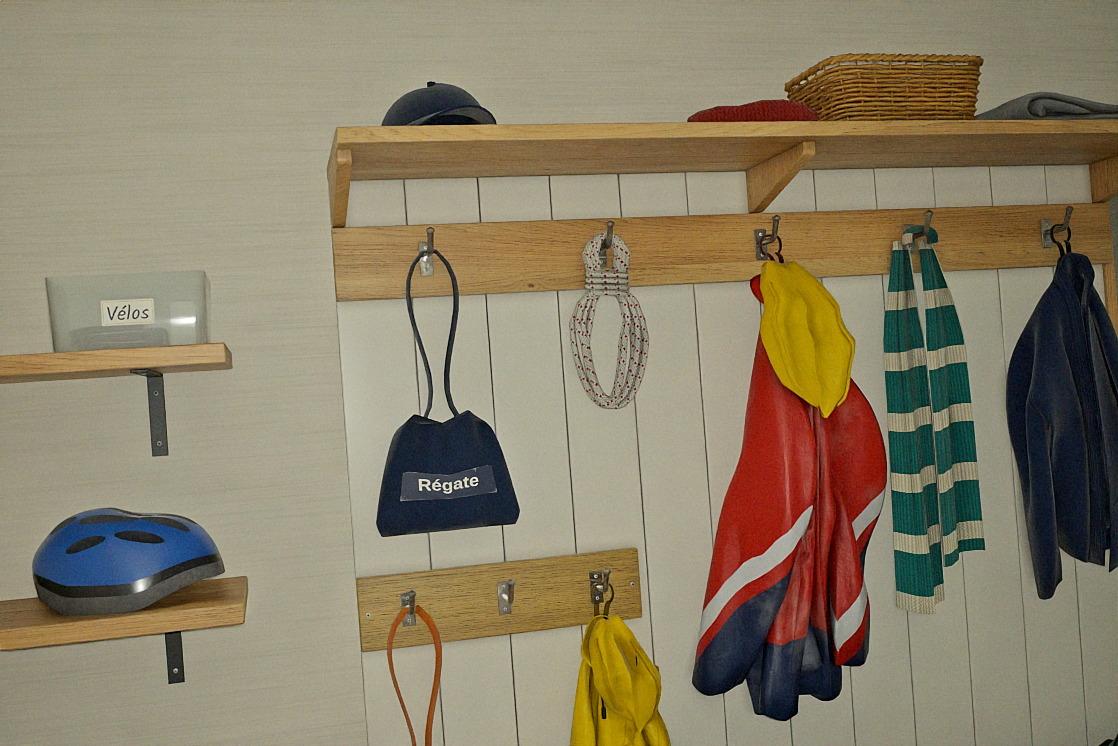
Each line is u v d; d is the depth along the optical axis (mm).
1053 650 2130
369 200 1839
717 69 2012
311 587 1811
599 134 1660
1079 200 2176
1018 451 2109
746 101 2024
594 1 1959
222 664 1773
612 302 1935
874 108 1821
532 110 1925
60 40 1742
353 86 1852
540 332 1902
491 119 1658
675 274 1946
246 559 1787
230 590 1645
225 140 1799
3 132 1718
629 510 1931
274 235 1813
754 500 1873
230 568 1781
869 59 1809
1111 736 2157
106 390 1743
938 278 2060
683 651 1947
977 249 2095
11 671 1697
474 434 1782
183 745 1755
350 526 1829
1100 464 2028
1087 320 2025
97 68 1754
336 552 1822
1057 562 2052
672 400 1956
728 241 1972
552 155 1755
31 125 1728
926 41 2119
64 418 1727
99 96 1754
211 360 1525
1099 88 2213
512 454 1884
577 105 1945
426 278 1840
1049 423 2000
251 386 1797
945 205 2102
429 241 1775
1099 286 2181
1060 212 2143
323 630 1813
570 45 1946
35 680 1705
